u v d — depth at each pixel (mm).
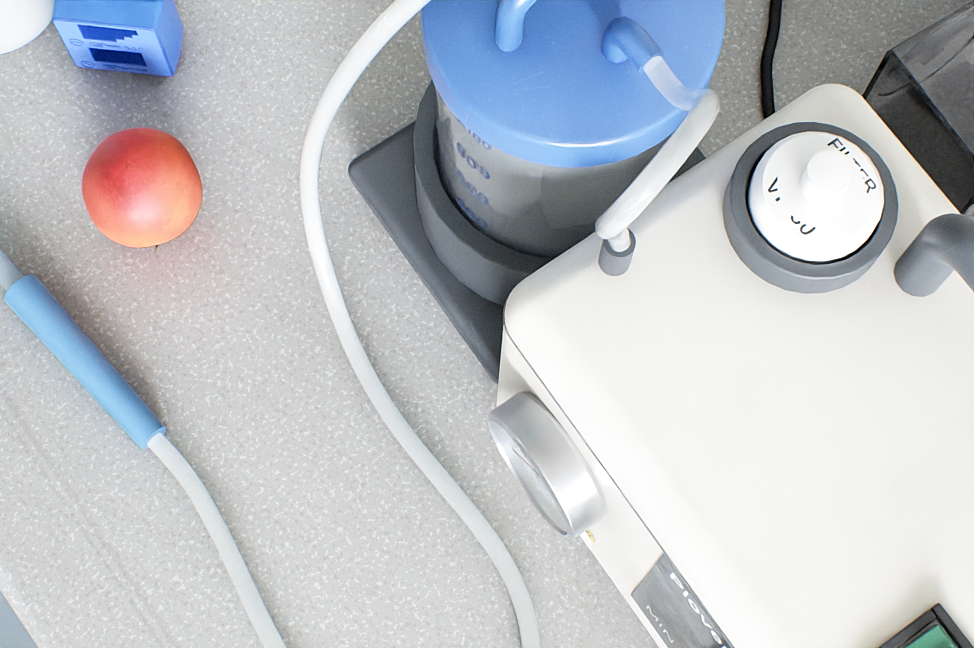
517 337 557
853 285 553
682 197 564
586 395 542
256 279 732
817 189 522
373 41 773
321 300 729
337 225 741
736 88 766
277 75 766
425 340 723
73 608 681
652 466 532
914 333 547
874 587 518
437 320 726
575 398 544
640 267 554
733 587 519
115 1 721
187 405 712
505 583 687
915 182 566
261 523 694
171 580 686
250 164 751
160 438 706
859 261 539
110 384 698
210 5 779
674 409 537
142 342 721
